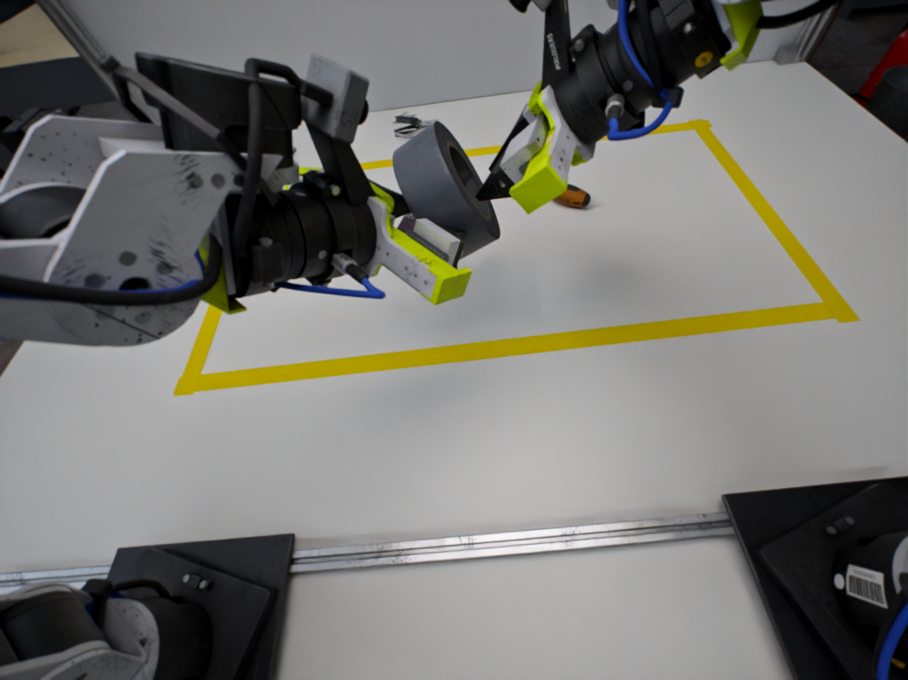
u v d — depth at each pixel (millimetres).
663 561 357
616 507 385
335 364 509
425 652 336
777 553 318
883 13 2548
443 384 479
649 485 393
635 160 687
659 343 482
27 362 562
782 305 495
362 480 423
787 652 295
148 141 192
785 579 308
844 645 283
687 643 323
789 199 599
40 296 129
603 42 244
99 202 139
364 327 539
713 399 436
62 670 206
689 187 635
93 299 141
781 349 462
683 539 348
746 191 617
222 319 572
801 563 312
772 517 345
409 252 266
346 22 732
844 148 654
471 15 737
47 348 573
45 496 447
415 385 481
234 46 751
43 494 448
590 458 414
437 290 254
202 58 764
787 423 414
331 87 207
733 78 810
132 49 742
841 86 2129
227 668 310
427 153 327
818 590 302
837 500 347
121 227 147
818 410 418
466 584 361
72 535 419
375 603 360
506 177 286
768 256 541
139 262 157
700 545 361
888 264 515
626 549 365
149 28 717
